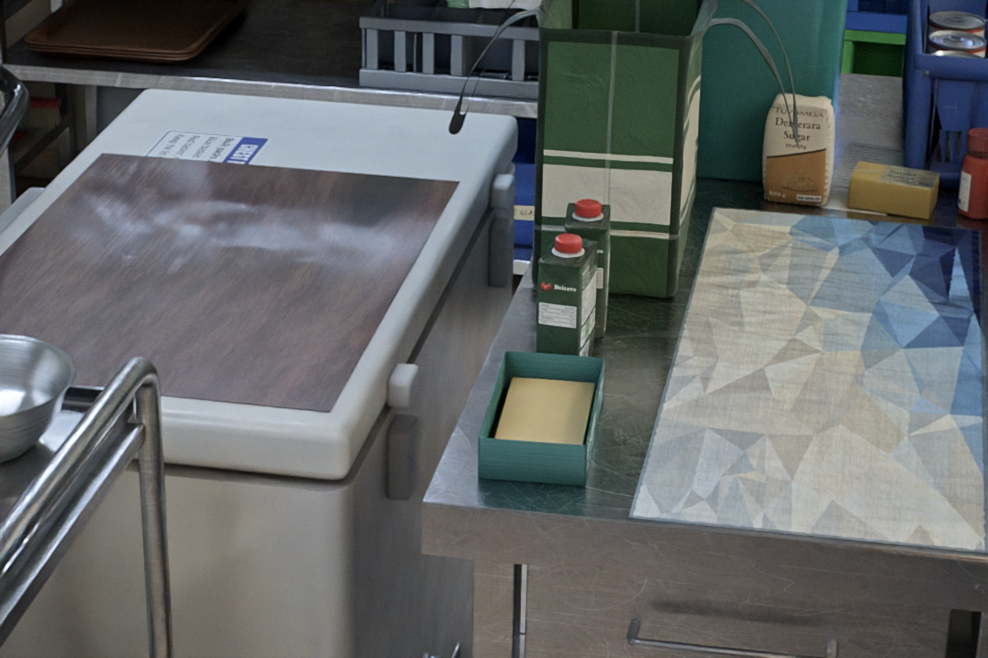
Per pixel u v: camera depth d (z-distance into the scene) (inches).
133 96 184.91
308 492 92.43
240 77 178.66
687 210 101.23
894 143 117.60
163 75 178.83
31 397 86.63
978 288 100.59
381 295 103.34
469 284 115.63
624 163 96.59
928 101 109.80
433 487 83.04
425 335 106.13
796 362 93.24
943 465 85.32
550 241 98.48
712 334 95.54
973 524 81.26
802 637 82.60
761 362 93.17
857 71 172.97
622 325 96.26
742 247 104.24
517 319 96.58
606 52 94.99
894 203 108.17
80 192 114.14
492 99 175.05
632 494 82.88
